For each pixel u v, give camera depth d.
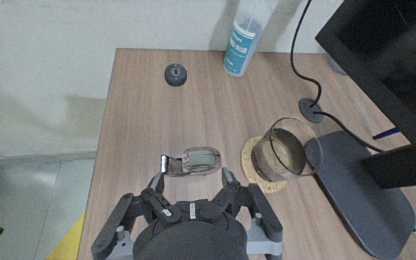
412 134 0.208
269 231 0.105
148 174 0.259
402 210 0.279
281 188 0.274
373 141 0.356
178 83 0.338
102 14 0.323
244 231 0.107
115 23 0.341
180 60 0.383
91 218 0.223
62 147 0.811
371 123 0.380
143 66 0.358
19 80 0.430
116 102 0.309
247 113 0.341
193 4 0.330
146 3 0.317
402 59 0.201
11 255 0.726
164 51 0.388
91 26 0.339
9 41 0.342
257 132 0.324
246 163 0.285
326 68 0.450
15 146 0.734
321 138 0.323
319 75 0.432
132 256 0.100
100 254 0.095
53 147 0.797
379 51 0.218
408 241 0.271
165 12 0.336
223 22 0.372
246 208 0.257
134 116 0.301
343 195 0.276
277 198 0.271
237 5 0.344
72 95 0.506
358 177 0.295
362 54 0.235
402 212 0.277
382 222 0.264
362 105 0.403
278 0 0.347
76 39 0.358
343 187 0.282
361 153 0.320
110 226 0.113
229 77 0.381
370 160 0.296
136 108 0.309
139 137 0.284
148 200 0.134
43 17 0.313
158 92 0.333
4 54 0.364
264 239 0.106
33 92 0.473
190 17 0.352
